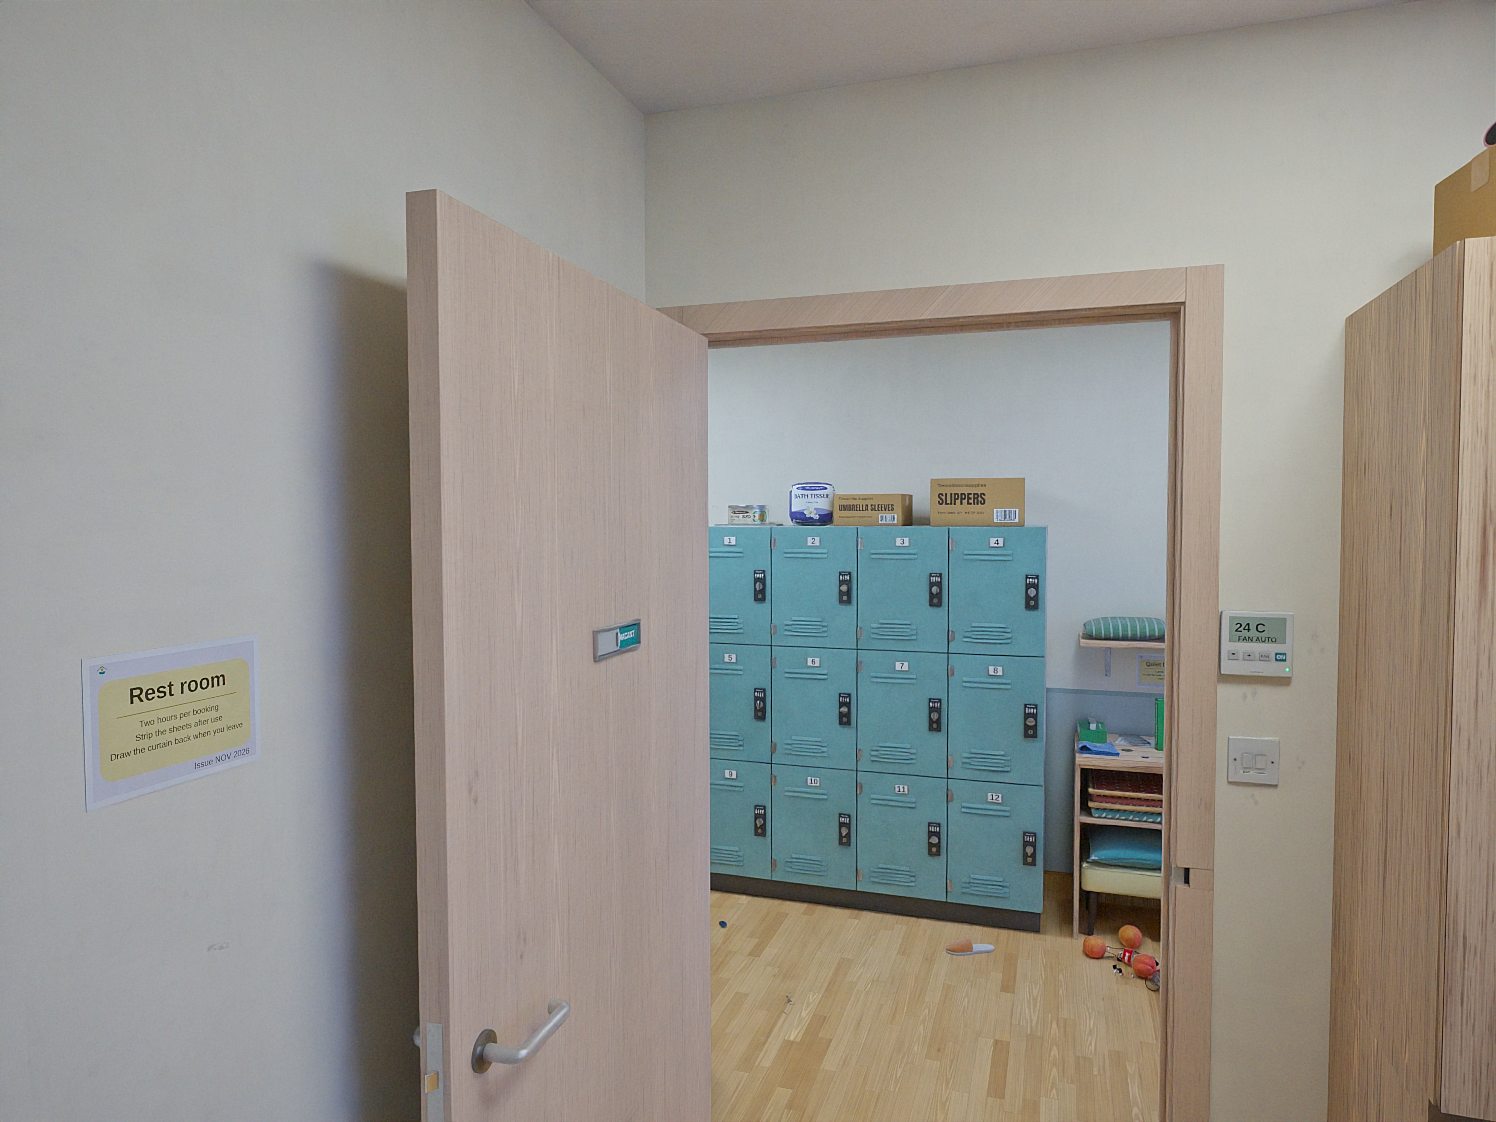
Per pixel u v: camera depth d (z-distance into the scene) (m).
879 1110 2.708
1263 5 1.650
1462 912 1.223
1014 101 1.852
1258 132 1.721
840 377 4.435
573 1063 1.473
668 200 2.088
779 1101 2.751
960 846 3.893
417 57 1.362
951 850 3.905
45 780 0.871
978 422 4.245
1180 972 1.807
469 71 1.481
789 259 2.007
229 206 1.058
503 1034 1.272
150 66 0.964
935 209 1.907
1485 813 1.210
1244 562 1.756
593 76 1.871
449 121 1.435
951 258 1.901
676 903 1.907
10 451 0.839
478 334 1.200
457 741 1.163
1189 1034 1.806
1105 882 3.762
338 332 1.219
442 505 1.129
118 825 0.940
